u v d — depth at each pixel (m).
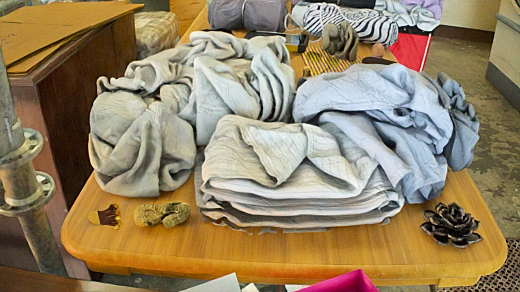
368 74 0.839
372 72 0.832
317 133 0.777
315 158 0.729
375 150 0.715
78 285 0.609
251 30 1.554
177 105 0.869
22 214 0.597
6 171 0.583
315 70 1.308
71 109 1.227
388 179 0.717
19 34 1.288
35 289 0.591
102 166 0.761
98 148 0.808
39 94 1.026
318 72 1.295
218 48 1.121
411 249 0.659
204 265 0.632
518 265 1.585
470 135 0.852
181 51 1.132
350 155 0.764
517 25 2.866
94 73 1.386
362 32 1.517
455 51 4.123
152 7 3.121
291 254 0.652
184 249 0.654
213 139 0.805
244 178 0.676
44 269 0.704
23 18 1.485
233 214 0.699
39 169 1.157
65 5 1.642
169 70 1.018
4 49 1.151
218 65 0.902
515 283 1.499
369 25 1.501
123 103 0.873
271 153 0.753
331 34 1.420
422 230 0.698
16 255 1.376
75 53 1.223
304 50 1.430
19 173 0.595
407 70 0.803
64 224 0.688
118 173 0.777
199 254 0.646
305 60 1.383
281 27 1.628
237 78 0.954
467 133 0.853
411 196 0.757
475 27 4.417
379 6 2.378
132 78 0.983
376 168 0.729
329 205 0.691
